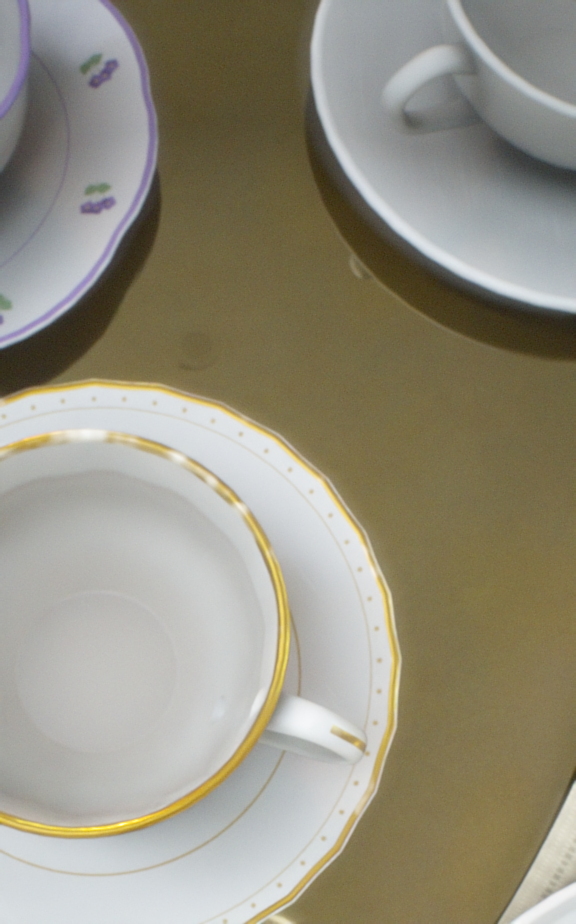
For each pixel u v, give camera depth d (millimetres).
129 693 368
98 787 357
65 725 367
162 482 335
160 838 368
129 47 381
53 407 370
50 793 353
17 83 332
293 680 371
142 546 362
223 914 358
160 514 352
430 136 389
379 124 385
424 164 386
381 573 366
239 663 354
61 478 339
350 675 367
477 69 343
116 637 370
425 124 367
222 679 359
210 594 360
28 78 341
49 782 356
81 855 367
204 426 371
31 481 338
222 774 315
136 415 372
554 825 375
